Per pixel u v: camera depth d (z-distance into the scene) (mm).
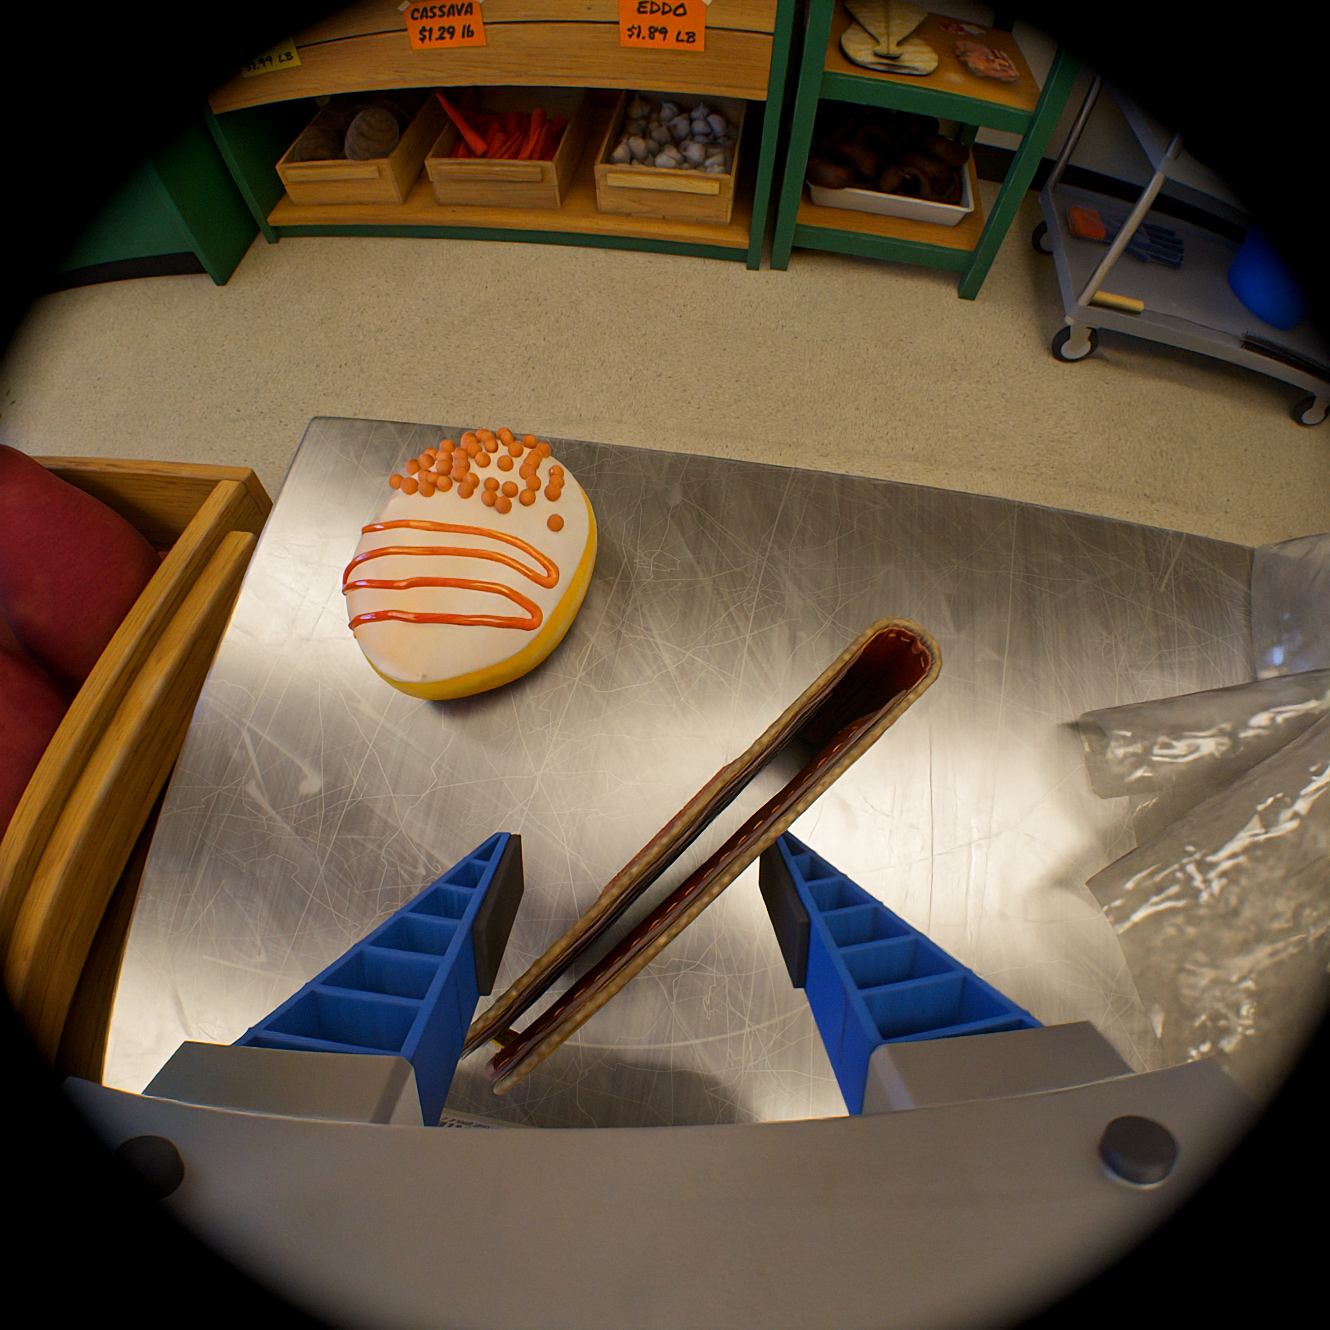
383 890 187
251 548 257
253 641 213
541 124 1378
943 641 216
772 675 211
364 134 1242
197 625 233
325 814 194
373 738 203
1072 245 1281
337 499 232
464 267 1428
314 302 1396
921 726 206
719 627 216
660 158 1335
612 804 197
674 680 210
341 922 184
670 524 230
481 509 182
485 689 193
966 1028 71
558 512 191
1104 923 185
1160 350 1381
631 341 1347
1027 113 1014
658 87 1069
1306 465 1286
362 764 200
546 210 1397
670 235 1374
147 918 182
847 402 1298
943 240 1339
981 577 224
